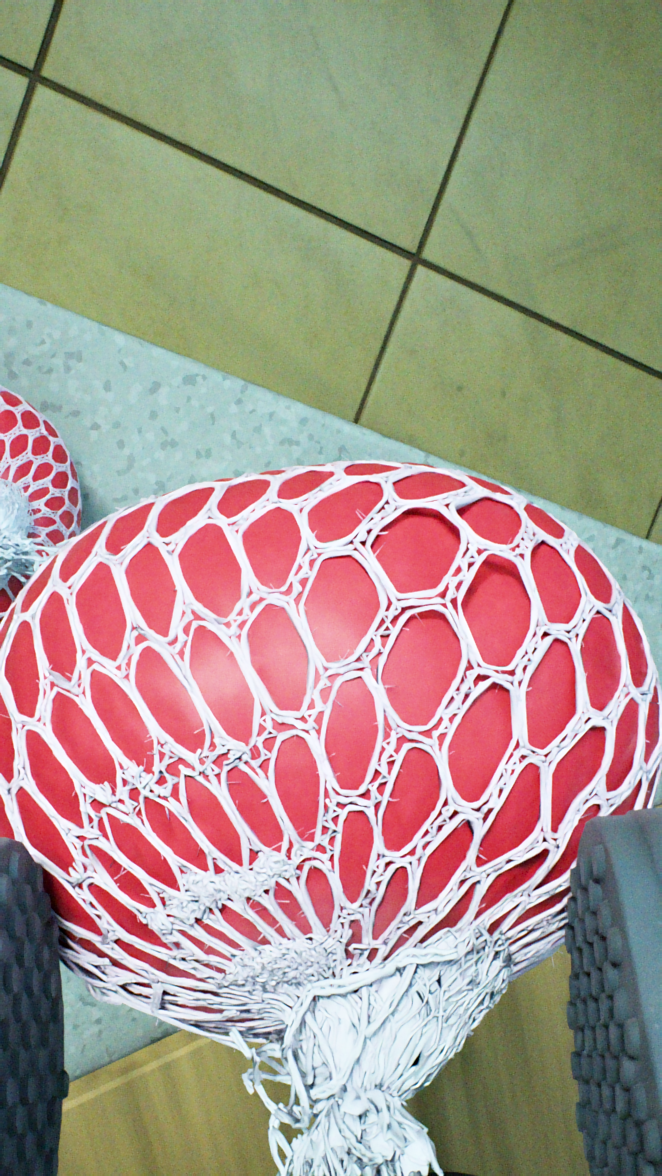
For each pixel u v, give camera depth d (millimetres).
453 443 1572
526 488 1630
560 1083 596
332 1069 136
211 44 1341
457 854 134
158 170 1352
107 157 1328
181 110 1346
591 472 1663
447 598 129
